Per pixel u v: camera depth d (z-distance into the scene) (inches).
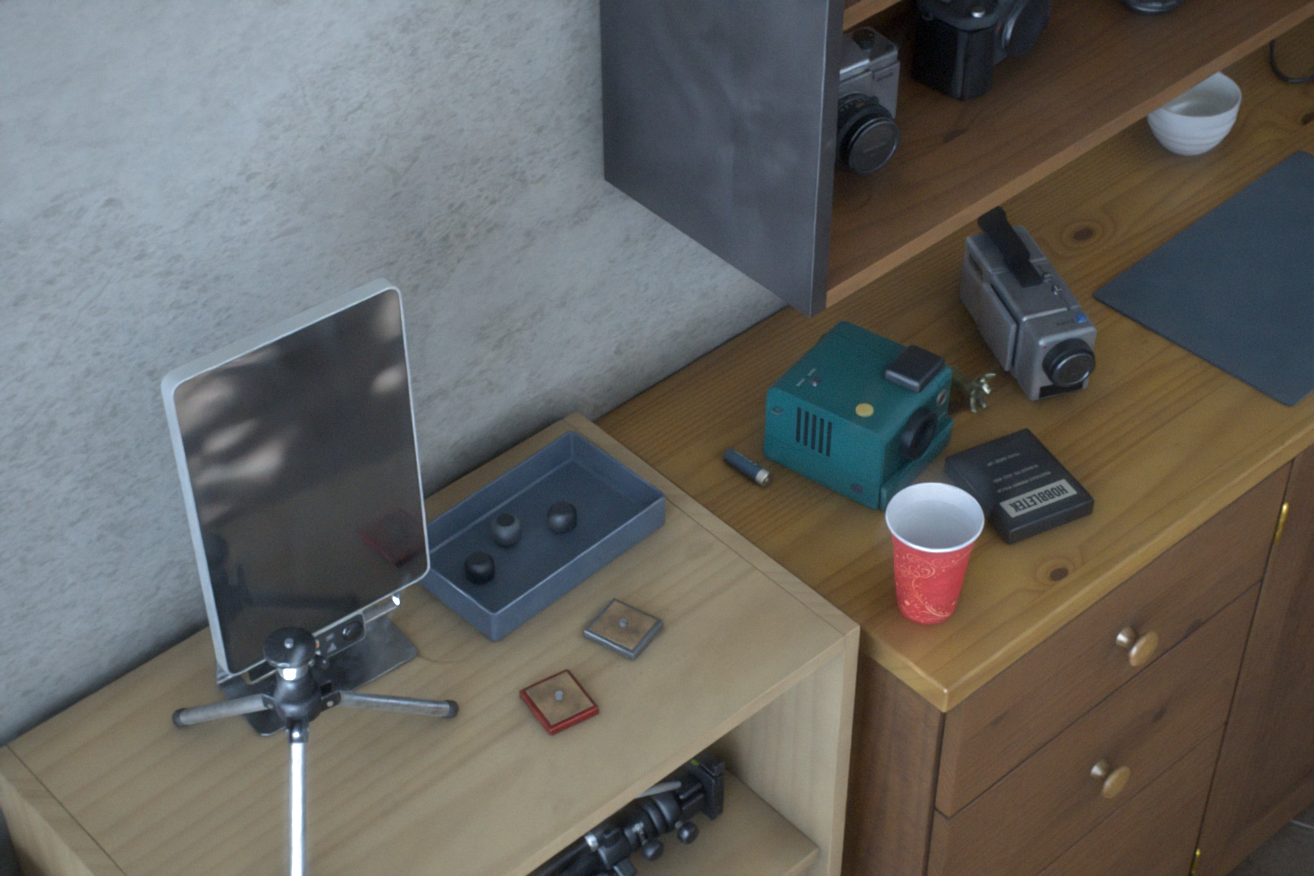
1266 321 89.25
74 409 67.84
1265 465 84.09
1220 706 94.88
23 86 60.75
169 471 71.87
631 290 83.12
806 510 82.06
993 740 80.99
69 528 70.26
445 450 80.66
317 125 68.44
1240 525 85.97
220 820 70.30
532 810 70.49
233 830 70.03
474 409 80.55
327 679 74.19
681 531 79.12
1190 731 94.05
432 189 73.23
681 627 75.91
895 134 75.91
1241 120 98.94
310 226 70.42
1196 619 88.00
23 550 69.46
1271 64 101.67
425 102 71.00
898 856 85.57
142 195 65.33
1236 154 97.20
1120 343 88.55
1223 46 82.89
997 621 78.18
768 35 68.07
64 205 63.66
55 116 61.92
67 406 67.60
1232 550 86.75
